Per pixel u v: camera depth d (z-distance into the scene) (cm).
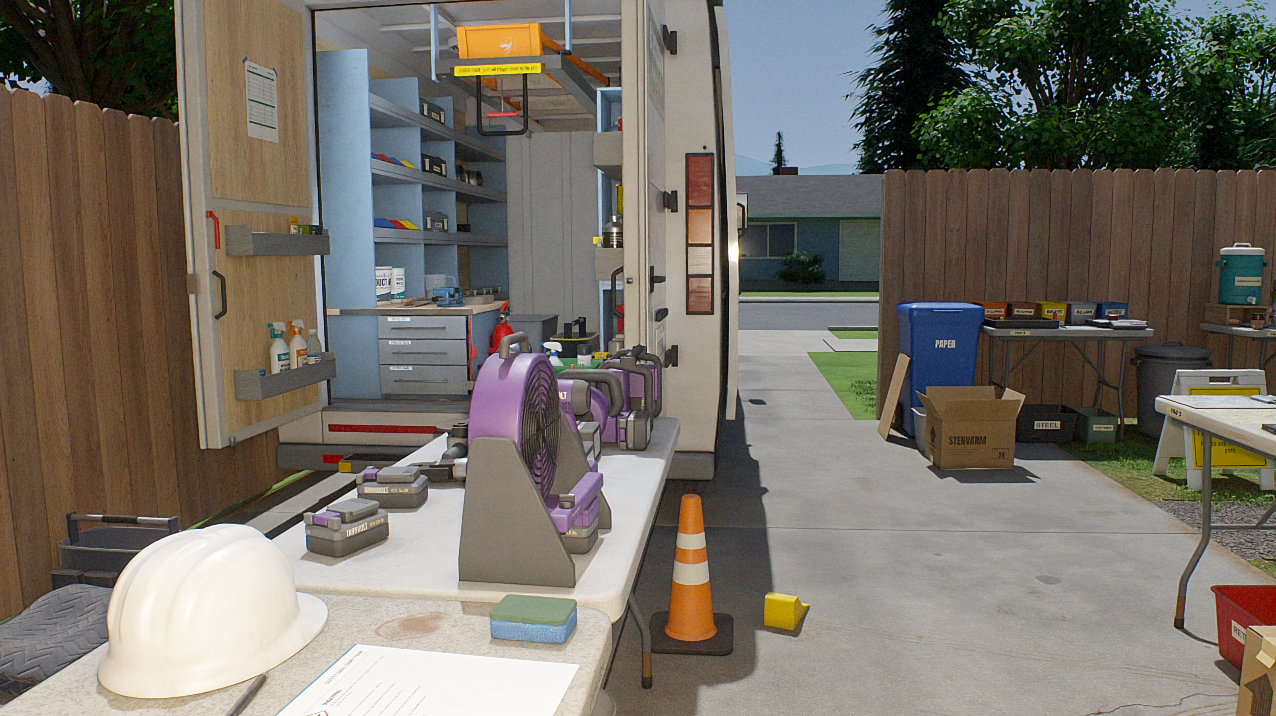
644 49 257.6
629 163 263.1
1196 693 220.1
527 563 116.2
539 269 619.4
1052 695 222.5
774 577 311.3
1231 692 219.6
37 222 274.9
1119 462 470.4
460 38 375.2
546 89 430.0
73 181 290.8
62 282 286.6
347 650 96.8
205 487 370.5
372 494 152.4
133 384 323.8
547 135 606.6
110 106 954.9
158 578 87.9
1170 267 567.0
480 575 117.6
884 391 598.8
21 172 267.5
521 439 117.5
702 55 337.9
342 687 88.2
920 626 267.6
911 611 279.2
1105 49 2084.7
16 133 264.9
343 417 374.0
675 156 344.0
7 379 263.3
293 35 334.3
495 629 99.9
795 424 593.8
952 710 216.7
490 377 120.2
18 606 266.6
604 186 380.3
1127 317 574.3
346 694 86.8
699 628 256.4
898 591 296.3
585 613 107.4
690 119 341.5
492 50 376.7
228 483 388.2
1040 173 568.9
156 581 87.6
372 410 371.9
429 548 131.8
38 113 273.8
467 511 116.7
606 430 199.9
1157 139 1777.3
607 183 389.1
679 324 352.4
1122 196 564.8
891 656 247.7
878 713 216.3
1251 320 502.1
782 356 992.6
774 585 303.7
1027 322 513.6
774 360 955.5
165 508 343.0
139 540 293.5
